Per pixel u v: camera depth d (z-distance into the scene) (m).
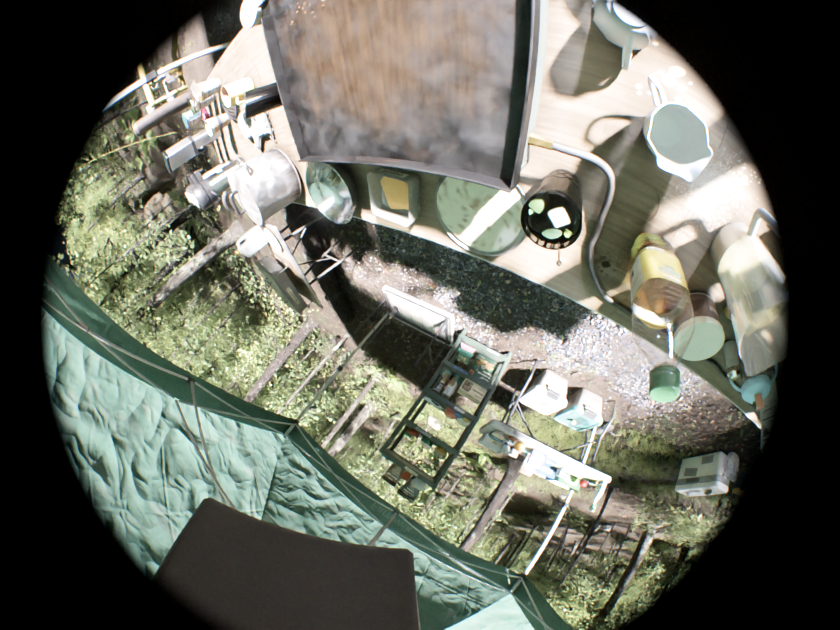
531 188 0.333
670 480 1.587
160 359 0.846
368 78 0.214
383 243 1.997
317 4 0.110
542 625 0.489
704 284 0.196
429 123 0.240
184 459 0.781
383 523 1.664
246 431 1.598
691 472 0.958
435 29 0.126
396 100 0.230
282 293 1.716
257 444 1.637
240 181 0.519
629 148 0.178
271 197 0.617
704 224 0.151
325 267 2.864
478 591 1.079
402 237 1.780
